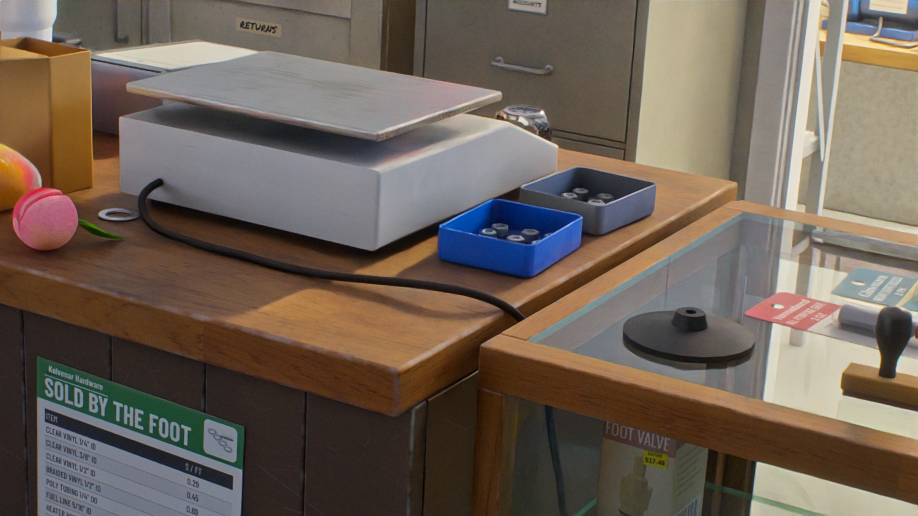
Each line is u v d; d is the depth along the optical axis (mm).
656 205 1625
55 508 1442
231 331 1259
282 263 1378
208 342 1273
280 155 1429
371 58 3196
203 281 1346
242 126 1499
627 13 2858
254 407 1300
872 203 4965
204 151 1470
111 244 1424
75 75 1534
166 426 1351
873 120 4901
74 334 1380
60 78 1520
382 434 1242
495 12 2987
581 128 2957
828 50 3704
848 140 4955
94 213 1505
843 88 4924
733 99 3275
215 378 1313
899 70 4818
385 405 1202
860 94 4902
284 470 1300
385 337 1248
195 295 1314
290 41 3292
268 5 3289
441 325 1279
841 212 5019
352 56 3217
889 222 4943
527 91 2993
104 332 1328
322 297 1325
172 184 1499
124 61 1785
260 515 1324
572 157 1784
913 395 1161
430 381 1234
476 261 1408
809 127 5006
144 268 1369
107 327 1324
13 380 1432
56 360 1399
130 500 1393
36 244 1381
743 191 3350
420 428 1236
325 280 1364
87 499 1419
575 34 2917
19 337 1415
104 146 1728
